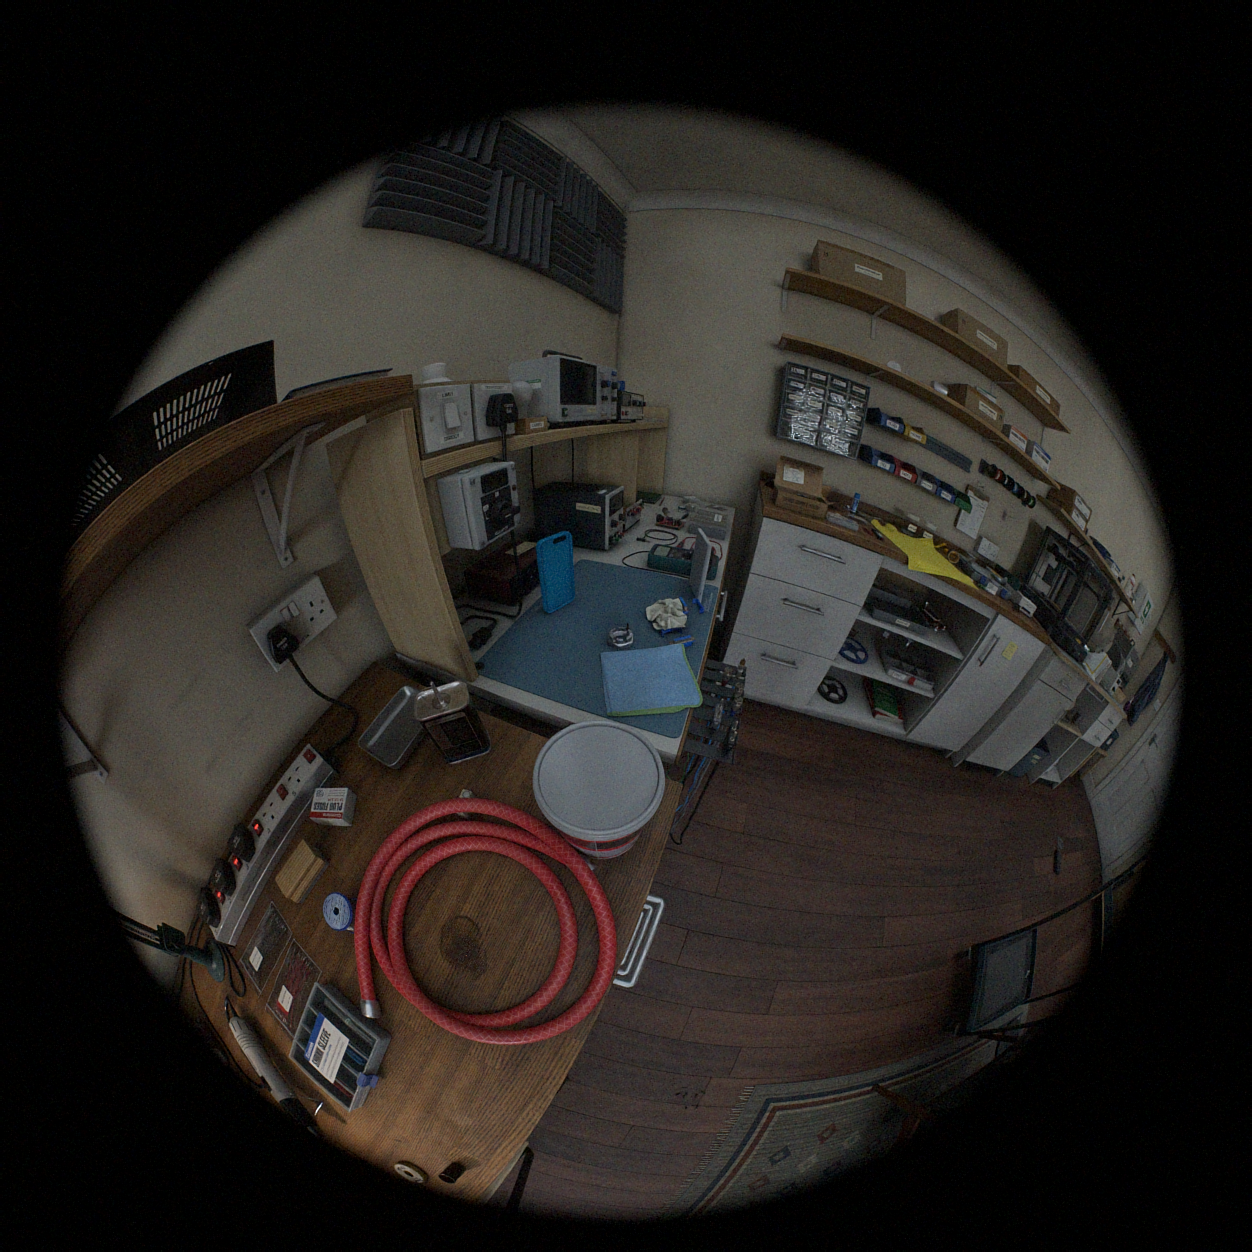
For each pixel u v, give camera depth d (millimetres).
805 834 988
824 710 1300
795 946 684
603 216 386
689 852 972
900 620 929
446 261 237
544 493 835
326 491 344
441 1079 95
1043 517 530
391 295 216
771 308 686
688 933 763
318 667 426
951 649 874
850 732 1327
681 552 840
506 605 697
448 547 395
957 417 583
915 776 1106
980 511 776
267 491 238
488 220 188
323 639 427
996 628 680
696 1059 424
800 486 903
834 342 686
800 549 908
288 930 168
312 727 419
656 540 987
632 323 918
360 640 512
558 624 645
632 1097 319
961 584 685
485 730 436
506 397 340
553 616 665
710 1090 319
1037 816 679
